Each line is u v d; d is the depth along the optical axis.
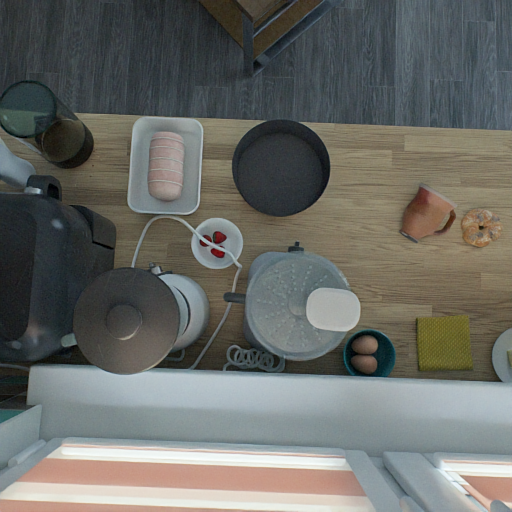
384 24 2.043
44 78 2.011
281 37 2.003
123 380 0.754
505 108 2.003
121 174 1.046
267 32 1.865
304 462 0.583
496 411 0.751
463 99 2.007
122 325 0.613
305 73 2.017
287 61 2.023
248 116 1.996
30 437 0.716
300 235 1.033
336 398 0.752
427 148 1.055
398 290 1.021
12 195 0.739
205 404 0.751
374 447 0.744
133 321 0.614
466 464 0.601
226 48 2.028
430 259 1.028
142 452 0.595
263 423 0.748
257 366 0.988
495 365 0.987
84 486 0.485
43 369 0.756
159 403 0.750
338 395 0.753
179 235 1.032
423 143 1.056
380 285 1.022
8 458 0.652
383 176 1.048
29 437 0.713
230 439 0.745
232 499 0.469
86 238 0.827
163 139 0.966
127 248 1.028
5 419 0.661
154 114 1.995
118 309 0.615
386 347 0.983
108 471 0.528
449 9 2.051
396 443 0.745
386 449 0.744
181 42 2.030
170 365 1.002
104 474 0.519
